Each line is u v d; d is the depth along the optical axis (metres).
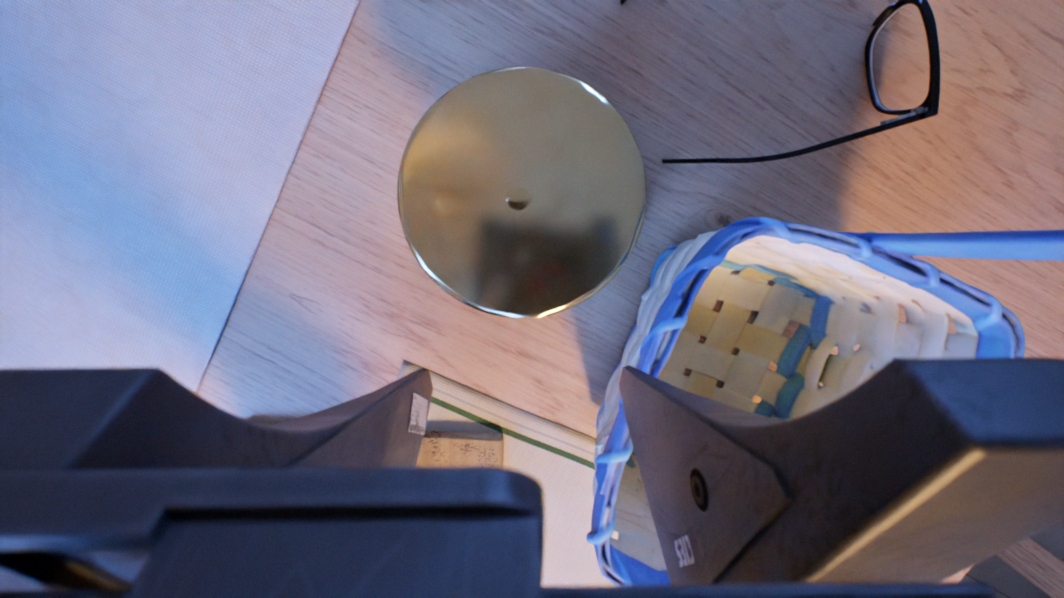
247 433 0.060
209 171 0.300
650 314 0.221
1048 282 0.281
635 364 0.228
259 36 0.282
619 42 0.272
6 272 0.322
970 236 0.138
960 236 0.141
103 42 0.289
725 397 0.303
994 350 0.190
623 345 0.306
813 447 0.059
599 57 0.274
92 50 0.290
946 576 0.061
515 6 0.272
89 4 0.285
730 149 0.279
